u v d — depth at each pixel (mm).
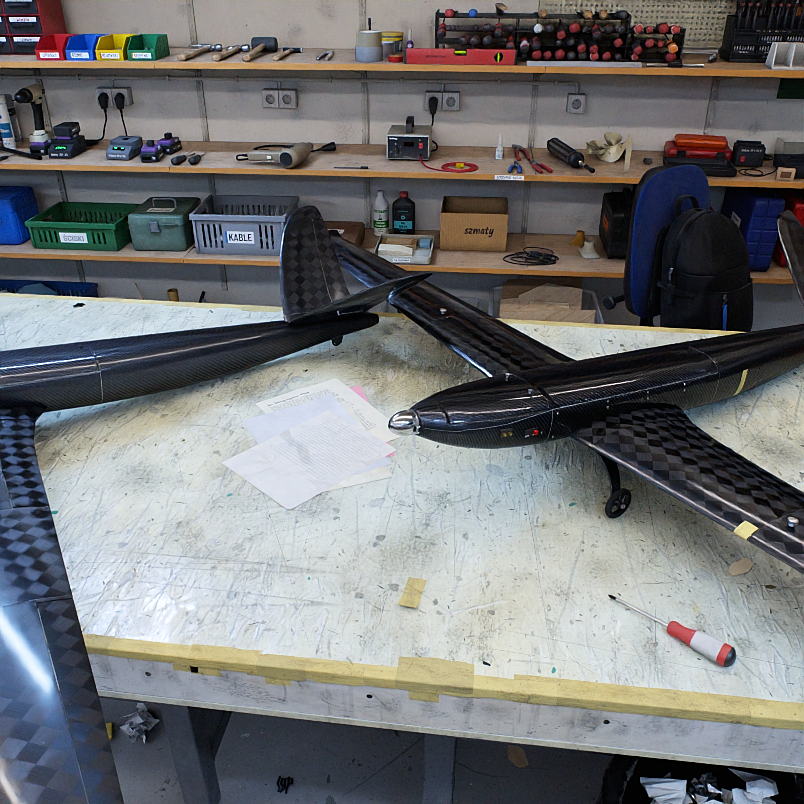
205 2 3141
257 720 2011
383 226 3426
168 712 1527
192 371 1730
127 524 1385
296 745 1948
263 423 1671
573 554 1317
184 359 1706
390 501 1442
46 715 899
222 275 3741
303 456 1561
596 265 3143
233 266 3724
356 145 3334
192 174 3512
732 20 2806
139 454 1574
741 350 1657
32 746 859
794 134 3184
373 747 1943
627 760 1232
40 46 2907
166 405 1740
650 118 3207
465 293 3682
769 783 1222
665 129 3223
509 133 3291
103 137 3374
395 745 1948
